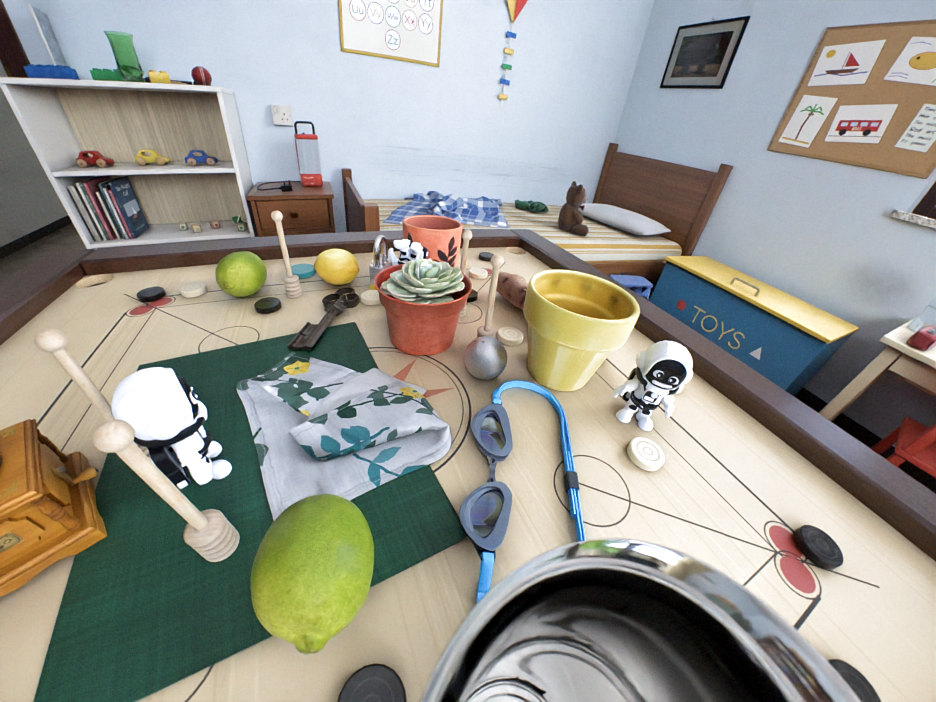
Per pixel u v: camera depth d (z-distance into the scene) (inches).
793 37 47.33
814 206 50.31
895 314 43.20
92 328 12.05
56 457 6.60
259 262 15.14
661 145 74.34
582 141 83.04
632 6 66.34
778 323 46.43
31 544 5.29
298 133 58.11
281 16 46.97
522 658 4.27
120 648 4.88
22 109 34.79
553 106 74.37
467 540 7.56
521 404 11.64
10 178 70.20
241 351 12.01
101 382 9.85
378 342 13.66
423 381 12.03
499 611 2.26
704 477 9.74
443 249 17.19
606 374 13.69
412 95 61.97
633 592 2.71
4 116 69.00
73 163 43.46
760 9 50.31
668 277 63.12
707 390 13.58
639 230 66.84
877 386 46.27
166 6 40.79
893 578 7.34
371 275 16.54
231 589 5.96
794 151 50.92
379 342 13.67
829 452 10.11
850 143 44.03
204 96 48.69
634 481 9.42
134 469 4.46
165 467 6.46
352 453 9.03
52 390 9.25
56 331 5.50
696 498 9.08
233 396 10.15
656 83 71.74
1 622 4.80
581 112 77.93
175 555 6.25
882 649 6.01
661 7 66.05
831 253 49.38
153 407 5.87
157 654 4.93
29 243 74.52
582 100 76.08
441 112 66.06
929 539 7.87
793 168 51.91
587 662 3.82
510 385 12.18
